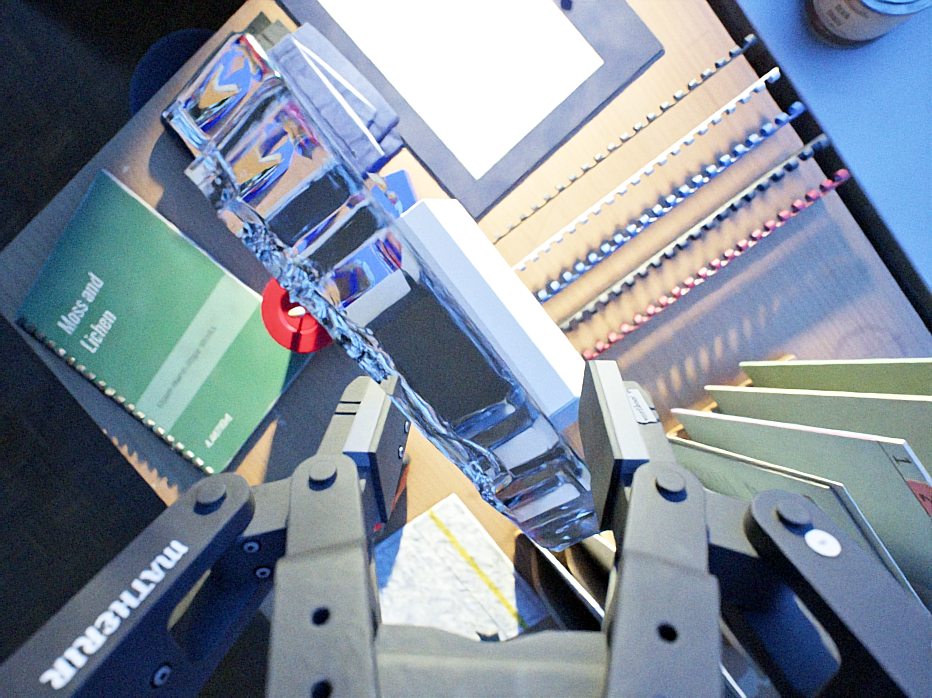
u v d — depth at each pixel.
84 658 0.061
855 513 0.274
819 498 0.291
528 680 0.059
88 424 1.374
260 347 0.516
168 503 0.570
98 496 1.413
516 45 0.446
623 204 0.466
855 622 0.063
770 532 0.075
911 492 0.280
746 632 0.083
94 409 0.557
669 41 0.437
